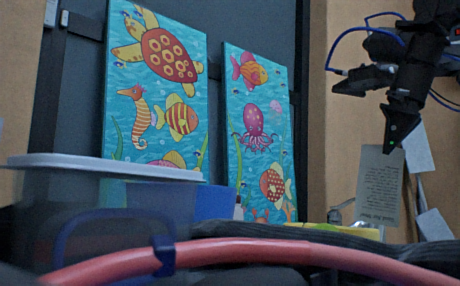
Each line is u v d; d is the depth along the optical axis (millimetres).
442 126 1758
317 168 1364
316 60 1436
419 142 1646
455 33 1669
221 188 575
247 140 1147
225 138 1096
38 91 805
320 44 1432
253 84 1216
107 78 876
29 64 723
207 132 1044
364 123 1535
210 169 1110
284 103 1306
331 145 1367
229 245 345
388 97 631
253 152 1154
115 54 903
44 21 809
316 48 1444
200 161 1007
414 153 1636
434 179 1755
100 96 909
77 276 263
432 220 1585
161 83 974
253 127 1176
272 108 1257
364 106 1547
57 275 256
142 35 965
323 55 1414
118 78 895
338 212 1229
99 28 913
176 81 1008
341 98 1439
